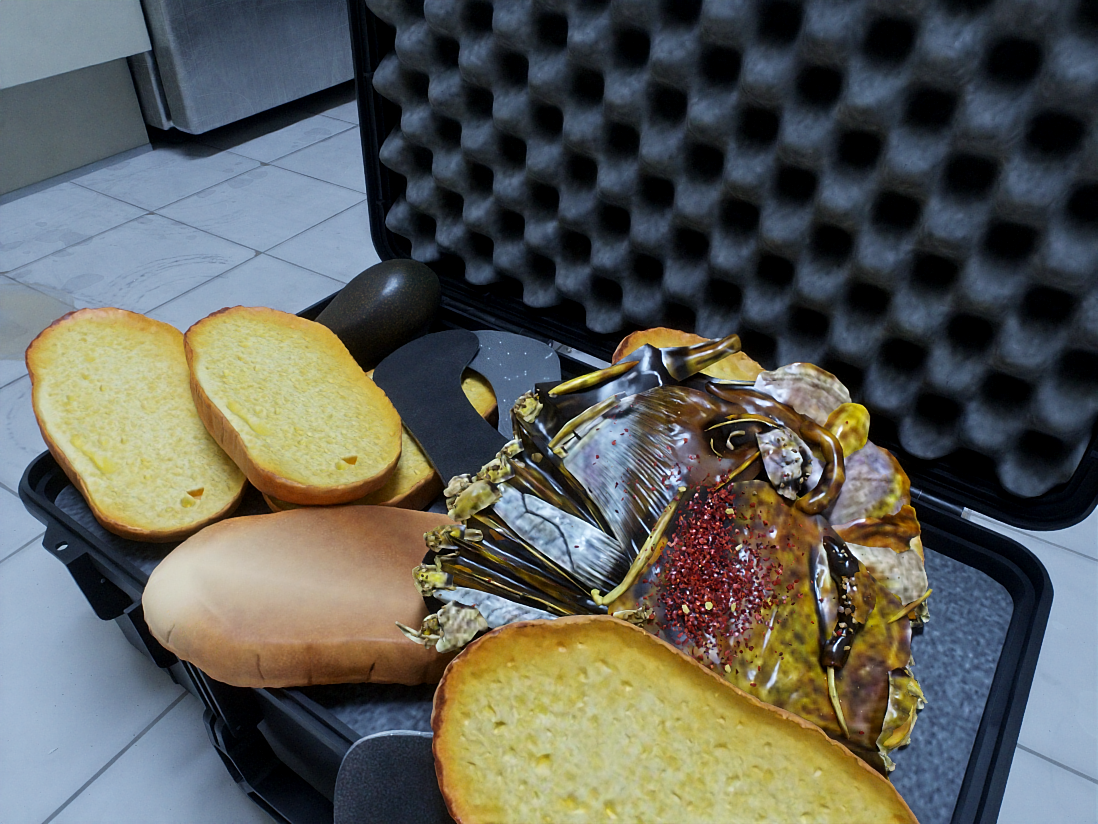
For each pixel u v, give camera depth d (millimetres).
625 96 448
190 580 356
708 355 384
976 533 440
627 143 483
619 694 278
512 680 280
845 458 359
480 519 349
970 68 354
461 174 556
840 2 373
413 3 521
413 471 463
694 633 314
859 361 449
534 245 537
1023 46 348
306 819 404
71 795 464
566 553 339
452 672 278
